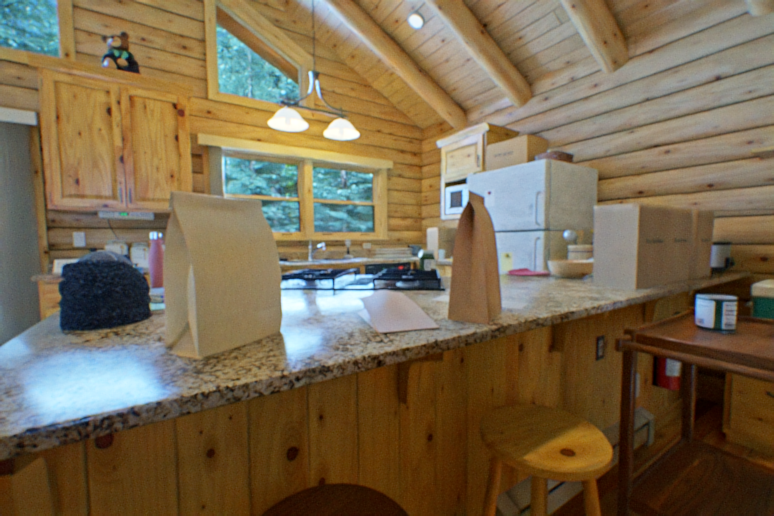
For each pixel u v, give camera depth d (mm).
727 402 1849
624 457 1162
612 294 1310
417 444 1023
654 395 1994
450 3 2782
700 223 1800
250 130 3559
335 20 3570
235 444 741
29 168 2605
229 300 684
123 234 3035
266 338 760
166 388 504
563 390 1452
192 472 698
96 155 2660
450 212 3726
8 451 388
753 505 1138
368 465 931
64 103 2546
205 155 3326
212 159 3295
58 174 2547
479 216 884
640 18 2506
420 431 1027
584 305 1100
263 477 777
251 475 764
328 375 600
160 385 515
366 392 916
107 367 592
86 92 2610
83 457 604
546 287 1518
